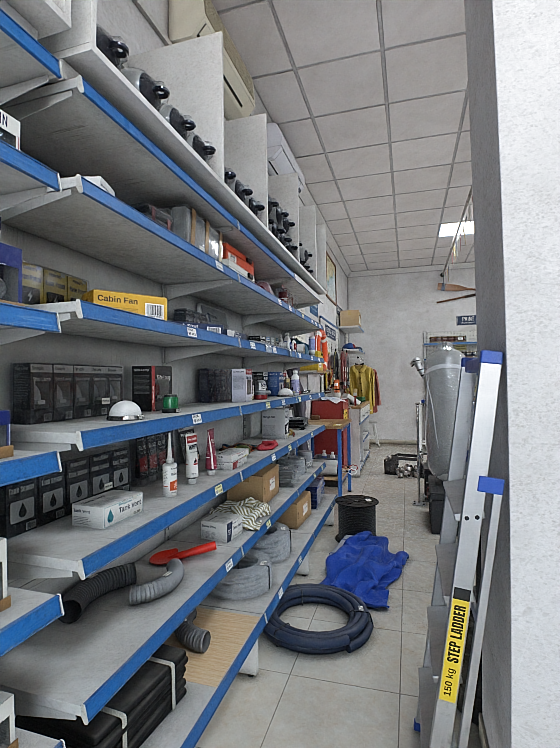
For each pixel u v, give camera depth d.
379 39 2.660
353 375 7.154
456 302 8.036
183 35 2.109
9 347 1.193
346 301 8.477
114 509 1.188
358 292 8.560
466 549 1.098
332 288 6.811
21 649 1.140
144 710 1.145
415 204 5.246
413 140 3.820
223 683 1.399
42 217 1.136
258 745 1.462
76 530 1.142
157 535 1.881
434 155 4.082
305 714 1.600
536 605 1.032
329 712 1.608
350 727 1.533
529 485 1.042
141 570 1.631
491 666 1.303
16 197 0.912
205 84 1.658
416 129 3.647
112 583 1.438
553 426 1.030
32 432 0.983
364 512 3.269
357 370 7.111
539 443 1.038
